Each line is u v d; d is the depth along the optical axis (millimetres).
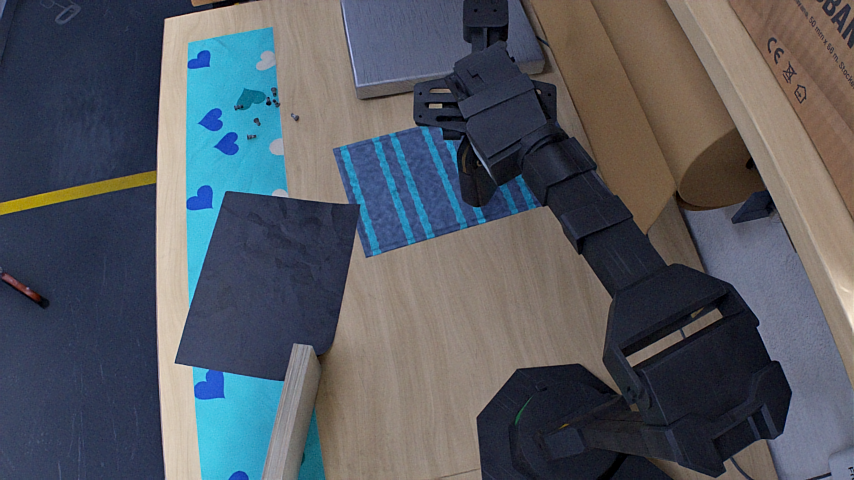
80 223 1909
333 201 940
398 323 853
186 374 813
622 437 504
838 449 638
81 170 2003
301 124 1006
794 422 726
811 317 673
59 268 1833
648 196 603
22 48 2283
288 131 999
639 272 417
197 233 911
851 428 613
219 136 993
